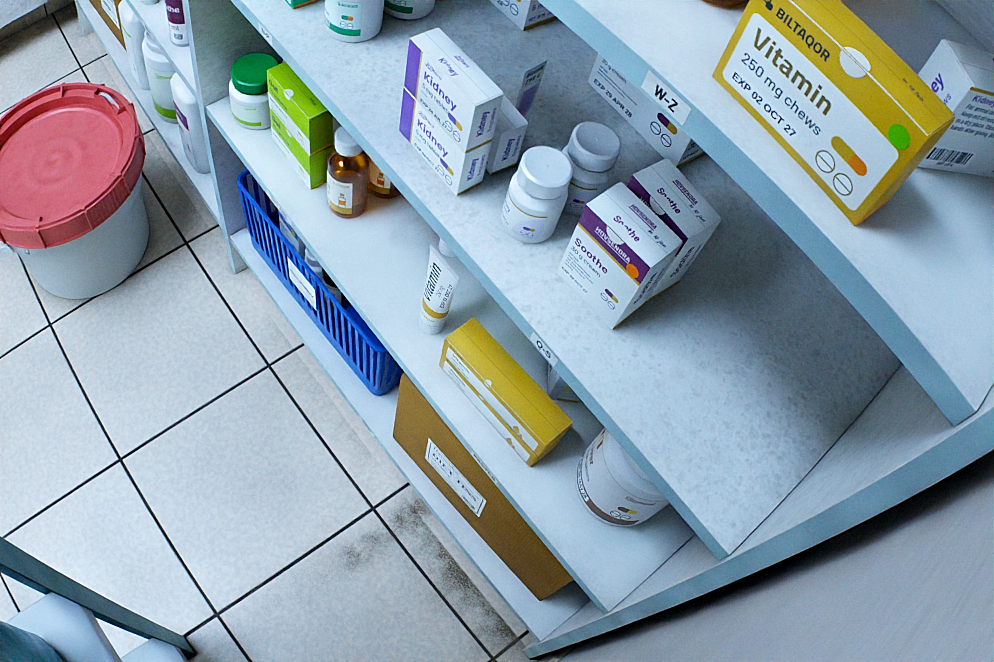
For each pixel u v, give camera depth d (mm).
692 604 674
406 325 868
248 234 1249
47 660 506
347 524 1177
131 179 1126
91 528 1094
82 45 1556
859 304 313
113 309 1274
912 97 270
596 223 519
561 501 801
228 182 1135
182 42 1011
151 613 1053
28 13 1537
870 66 273
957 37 427
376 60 670
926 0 442
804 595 415
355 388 1155
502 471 807
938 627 227
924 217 329
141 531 1109
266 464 1198
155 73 1219
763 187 326
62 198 1090
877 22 406
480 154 581
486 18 721
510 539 981
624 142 670
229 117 968
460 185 600
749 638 427
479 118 538
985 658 177
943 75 307
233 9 869
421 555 1173
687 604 693
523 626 1144
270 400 1249
